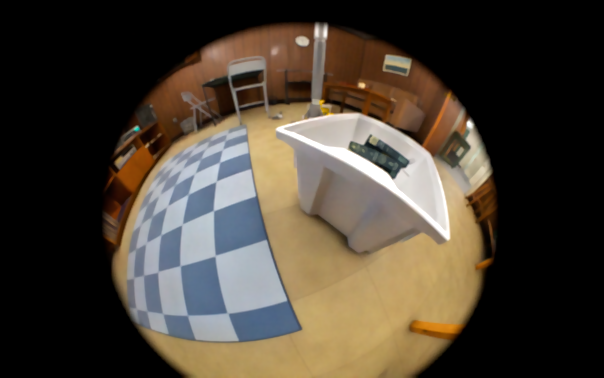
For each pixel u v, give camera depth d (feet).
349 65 3.494
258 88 4.231
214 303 0.843
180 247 1.101
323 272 1.089
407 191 1.157
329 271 1.093
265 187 1.615
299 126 0.792
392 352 0.518
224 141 2.535
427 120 2.654
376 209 0.650
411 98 2.341
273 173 1.765
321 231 1.306
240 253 1.139
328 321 0.842
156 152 3.268
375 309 0.862
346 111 4.987
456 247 1.086
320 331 0.790
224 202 1.463
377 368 0.430
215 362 0.447
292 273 1.082
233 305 0.865
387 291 0.946
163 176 2.001
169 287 0.803
